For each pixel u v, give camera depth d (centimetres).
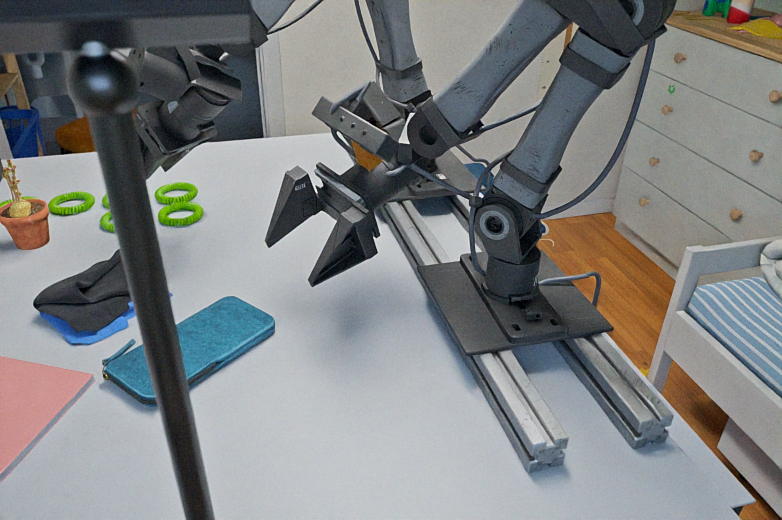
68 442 66.7
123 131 26.9
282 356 78.7
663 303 233.6
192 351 75.7
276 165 128.0
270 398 72.5
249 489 62.0
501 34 64.8
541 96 255.5
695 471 64.6
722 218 215.0
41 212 97.2
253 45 84.6
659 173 243.0
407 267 96.4
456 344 80.5
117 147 27.1
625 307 231.2
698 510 60.7
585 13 58.8
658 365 176.4
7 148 209.1
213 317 81.3
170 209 109.3
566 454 66.3
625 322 223.6
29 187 117.9
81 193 113.1
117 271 88.8
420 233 98.1
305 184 80.7
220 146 136.1
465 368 77.3
